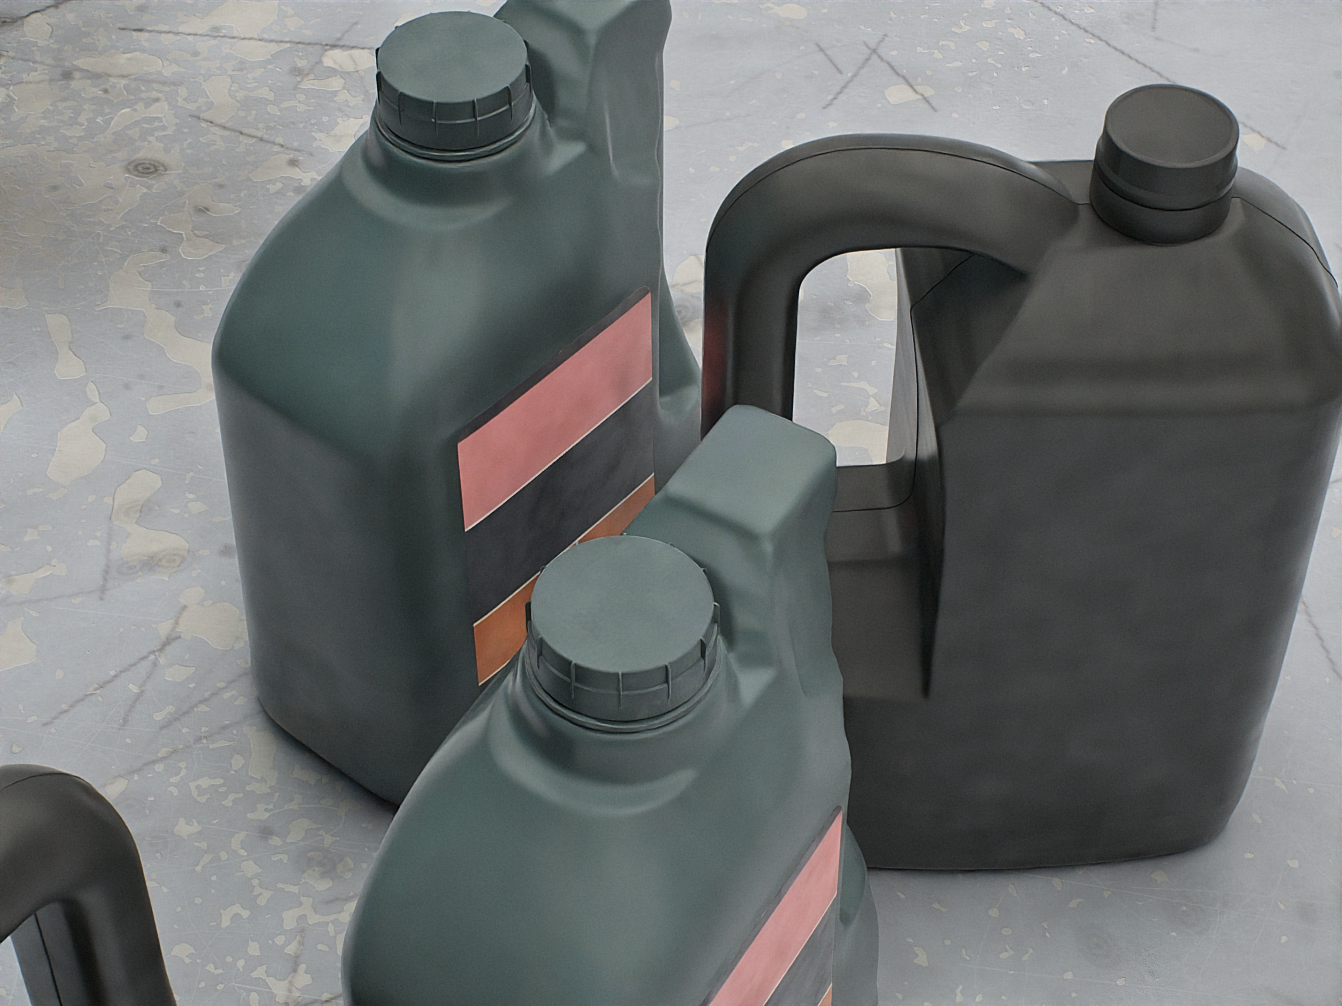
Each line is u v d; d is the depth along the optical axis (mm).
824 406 1244
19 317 1283
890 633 978
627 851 760
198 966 1034
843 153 865
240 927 1047
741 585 793
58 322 1280
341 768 1083
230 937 1043
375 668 1016
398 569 975
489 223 936
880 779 1015
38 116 1386
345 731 1060
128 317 1283
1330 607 1162
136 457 1220
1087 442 887
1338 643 1148
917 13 1450
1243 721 1006
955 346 889
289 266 950
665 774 766
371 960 782
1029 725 991
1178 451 893
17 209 1336
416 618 995
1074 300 874
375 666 1015
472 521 982
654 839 763
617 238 977
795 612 809
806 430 818
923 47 1429
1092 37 1436
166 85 1404
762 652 793
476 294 935
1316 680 1134
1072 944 1043
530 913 762
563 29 961
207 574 1172
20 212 1334
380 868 788
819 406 1244
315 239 947
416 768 1055
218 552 1180
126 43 1428
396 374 929
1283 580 951
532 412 978
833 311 1288
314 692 1059
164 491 1205
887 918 1051
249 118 1386
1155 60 1423
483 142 925
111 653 1141
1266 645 975
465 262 933
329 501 963
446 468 953
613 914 759
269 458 974
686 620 754
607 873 759
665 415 1068
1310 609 1161
